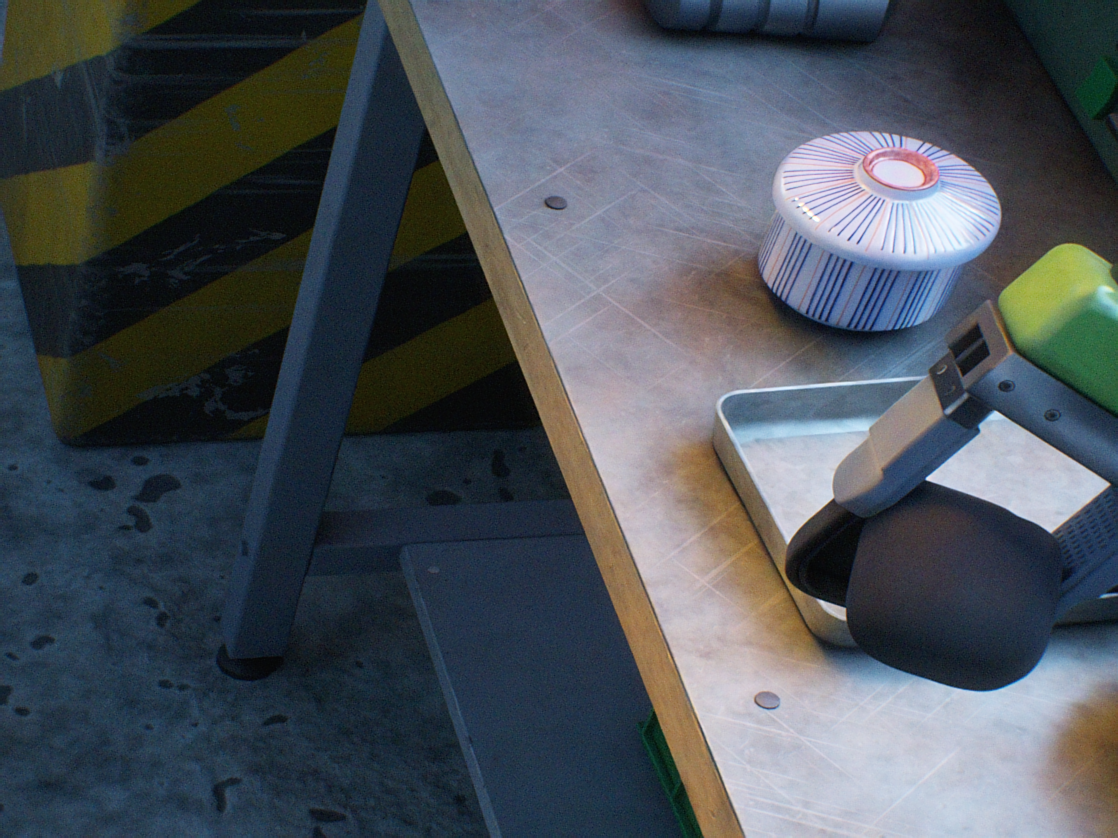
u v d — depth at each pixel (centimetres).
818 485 134.1
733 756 122.3
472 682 211.2
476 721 208.6
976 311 97.6
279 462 209.0
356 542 219.1
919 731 124.9
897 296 139.0
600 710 211.3
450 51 153.5
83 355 235.4
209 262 229.3
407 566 218.9
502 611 216.6
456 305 239.6
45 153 239.6
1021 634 94.2
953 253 137.0
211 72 213.0
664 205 147.3
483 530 222.2
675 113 152.9
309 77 215.4
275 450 209.0
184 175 221.0
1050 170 154.6
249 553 218.7
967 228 137.8
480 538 221.6
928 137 154.9
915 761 123.7
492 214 145.3
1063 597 97.5
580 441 135.1
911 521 95.2
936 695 126.6
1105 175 155.1
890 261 136.3
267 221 226.9
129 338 234.6
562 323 139.8
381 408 248.4
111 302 230.7
